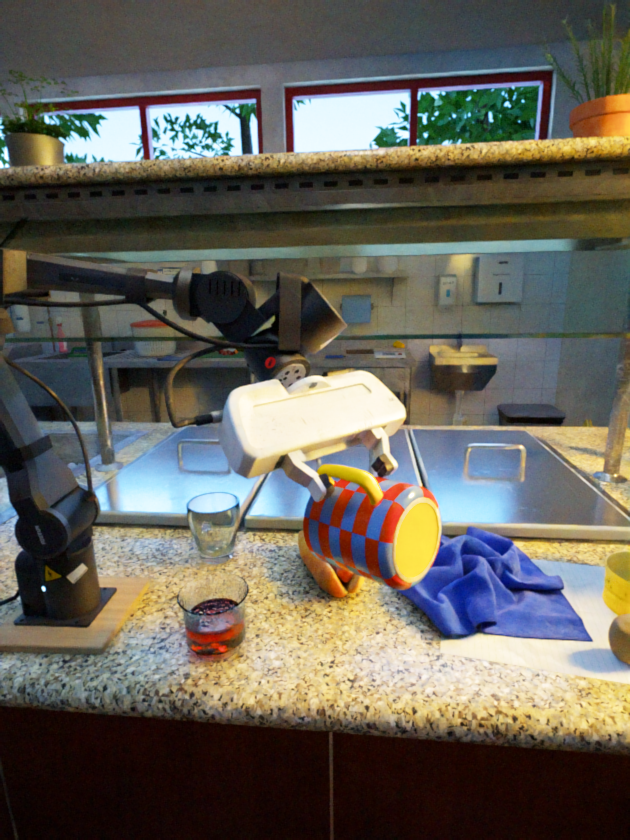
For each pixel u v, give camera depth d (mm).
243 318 502
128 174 834
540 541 788
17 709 804
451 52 3123
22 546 564
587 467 1118
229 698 500
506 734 466
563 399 3591
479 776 738
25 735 817
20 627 591
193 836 834
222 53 3103
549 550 765
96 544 809
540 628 584
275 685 510
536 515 828
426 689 501
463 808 756
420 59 3151
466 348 3551
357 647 563
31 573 590
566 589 664
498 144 764
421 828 775
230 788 797
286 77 3259
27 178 853
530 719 468
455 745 728
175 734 781
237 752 777
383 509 421
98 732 798
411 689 502
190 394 3884
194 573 719
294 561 746
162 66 3263
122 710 508
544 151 758
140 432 1468
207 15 2680
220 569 728
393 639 575
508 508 856
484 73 3177
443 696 492
